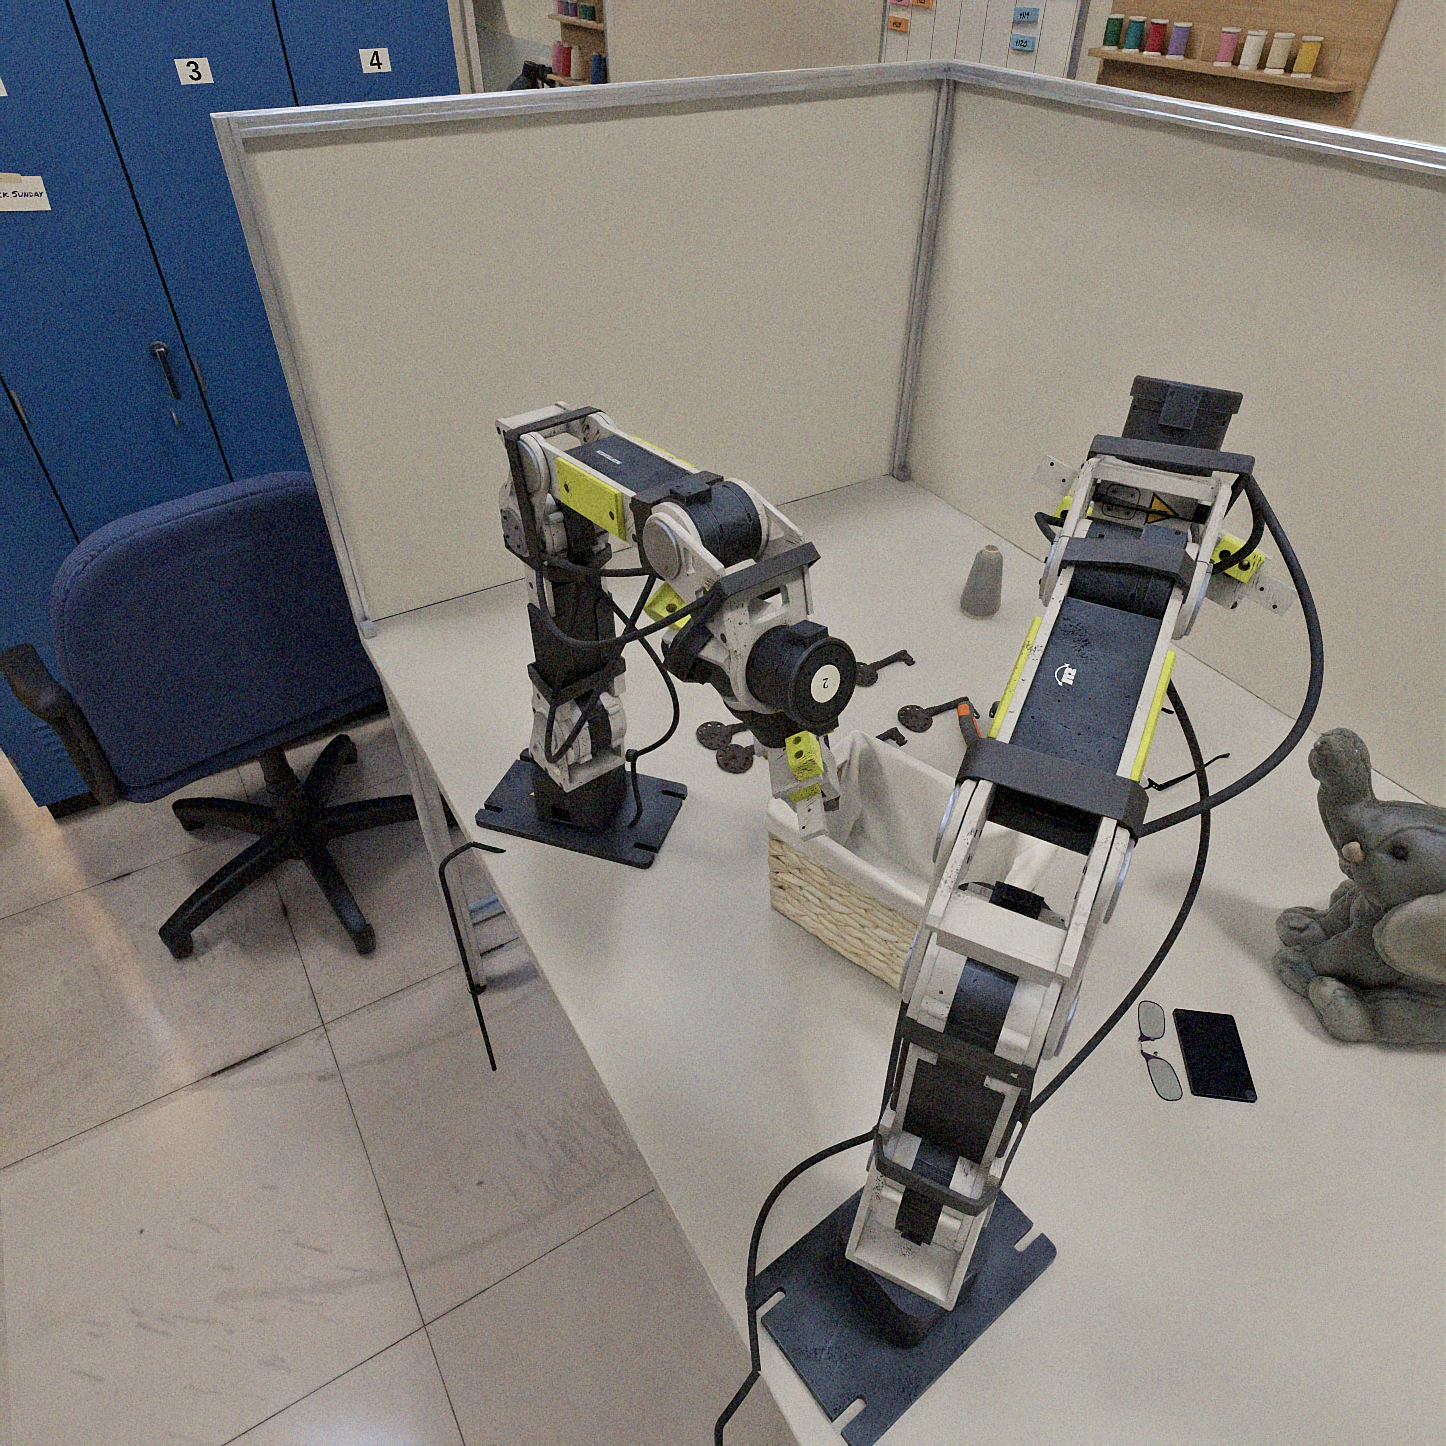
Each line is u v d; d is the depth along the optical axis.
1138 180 1.197
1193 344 1.205
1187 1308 0.730
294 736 1.834
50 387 1.765
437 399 1.273
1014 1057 0.462
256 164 1.035
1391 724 1.147
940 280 1.535
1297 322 1.090
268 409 1.976
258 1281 1.523
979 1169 0.615
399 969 1.965
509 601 1.445
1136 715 0.479
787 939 0.983
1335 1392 0.689
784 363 1.523
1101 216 1.256
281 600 1.578
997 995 0.462
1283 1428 0.673
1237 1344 0.712
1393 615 1.104
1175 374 1.239
